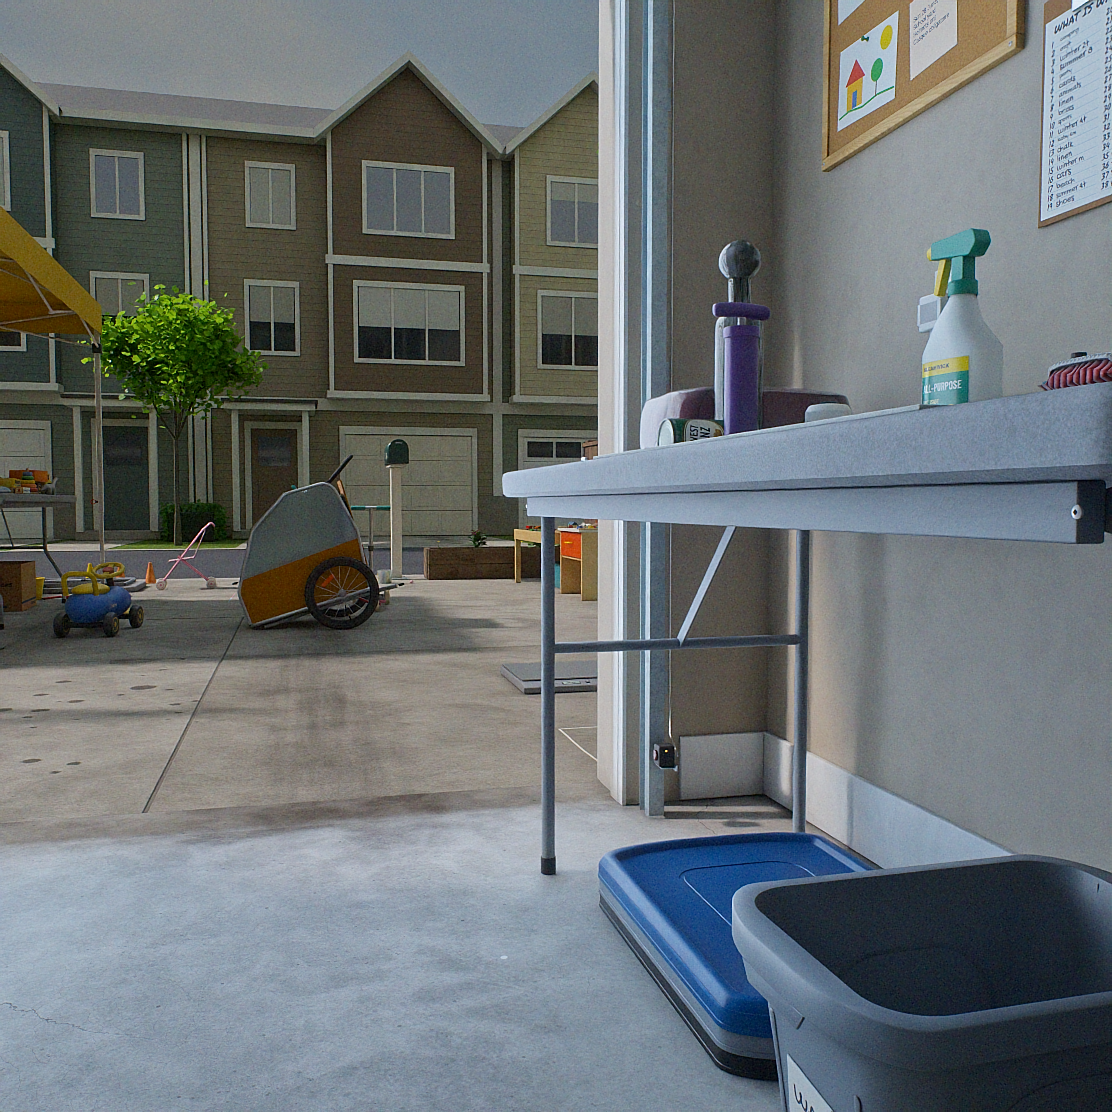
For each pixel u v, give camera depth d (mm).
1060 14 1429
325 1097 1166
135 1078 1205
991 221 1586
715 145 2271
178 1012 1361
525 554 9285
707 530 2315
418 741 2912
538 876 1857
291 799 2341
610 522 2380
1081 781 1419
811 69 2132
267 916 1678
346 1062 1239
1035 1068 819
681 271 2267
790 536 2252
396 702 3484
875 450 656
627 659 2284
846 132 1979
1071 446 490
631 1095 1170
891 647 1872
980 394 1188
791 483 777
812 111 2130
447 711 3333
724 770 2342
